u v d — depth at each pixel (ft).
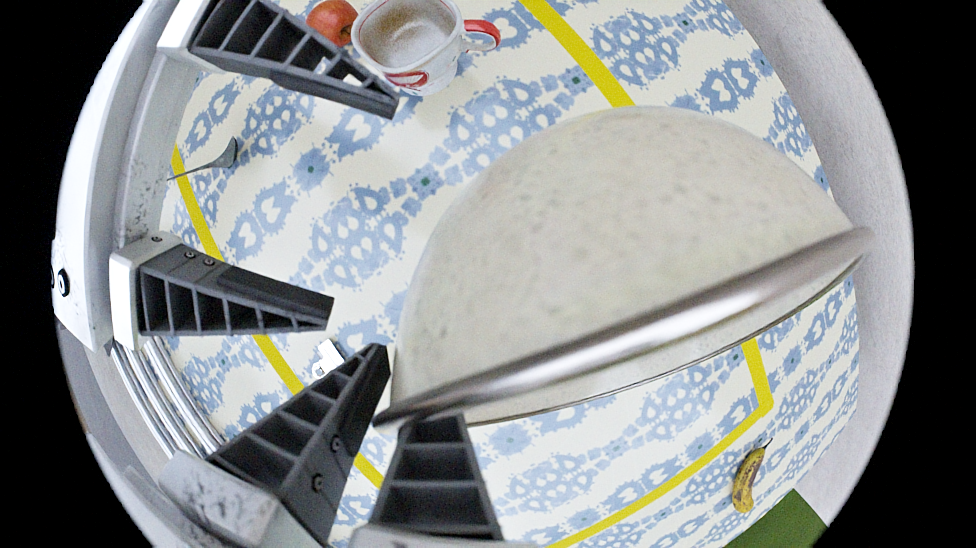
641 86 1.049
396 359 0.225
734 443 1.208
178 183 1.172
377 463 1.282
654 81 1.043
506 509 1.287
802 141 1.016
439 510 0.171
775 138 1.030
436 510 0.171
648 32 1.014
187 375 1.301
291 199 1.158
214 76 1.101
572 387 0.537
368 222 1.156
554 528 1.296
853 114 0.787
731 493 1.251
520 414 0.501
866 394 1.322
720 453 1.216
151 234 0.240
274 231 1.176
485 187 0.214
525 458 1.245
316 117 1.115
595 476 1.247
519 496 1.273
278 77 0.192
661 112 0.186
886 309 0.992
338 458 0.206
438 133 1.108
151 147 0.183
